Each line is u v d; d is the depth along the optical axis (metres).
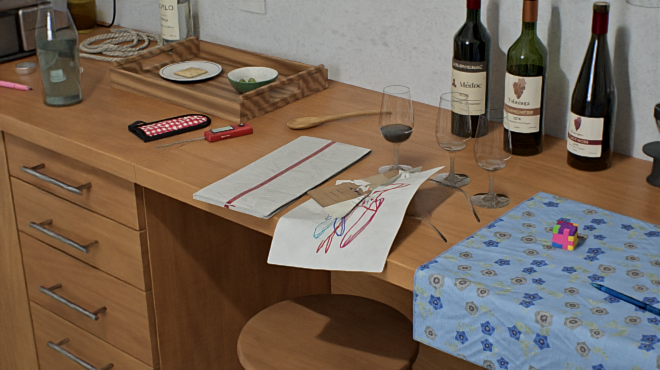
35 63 2.509
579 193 1.809
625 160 1.937
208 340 2.318
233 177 1.879
